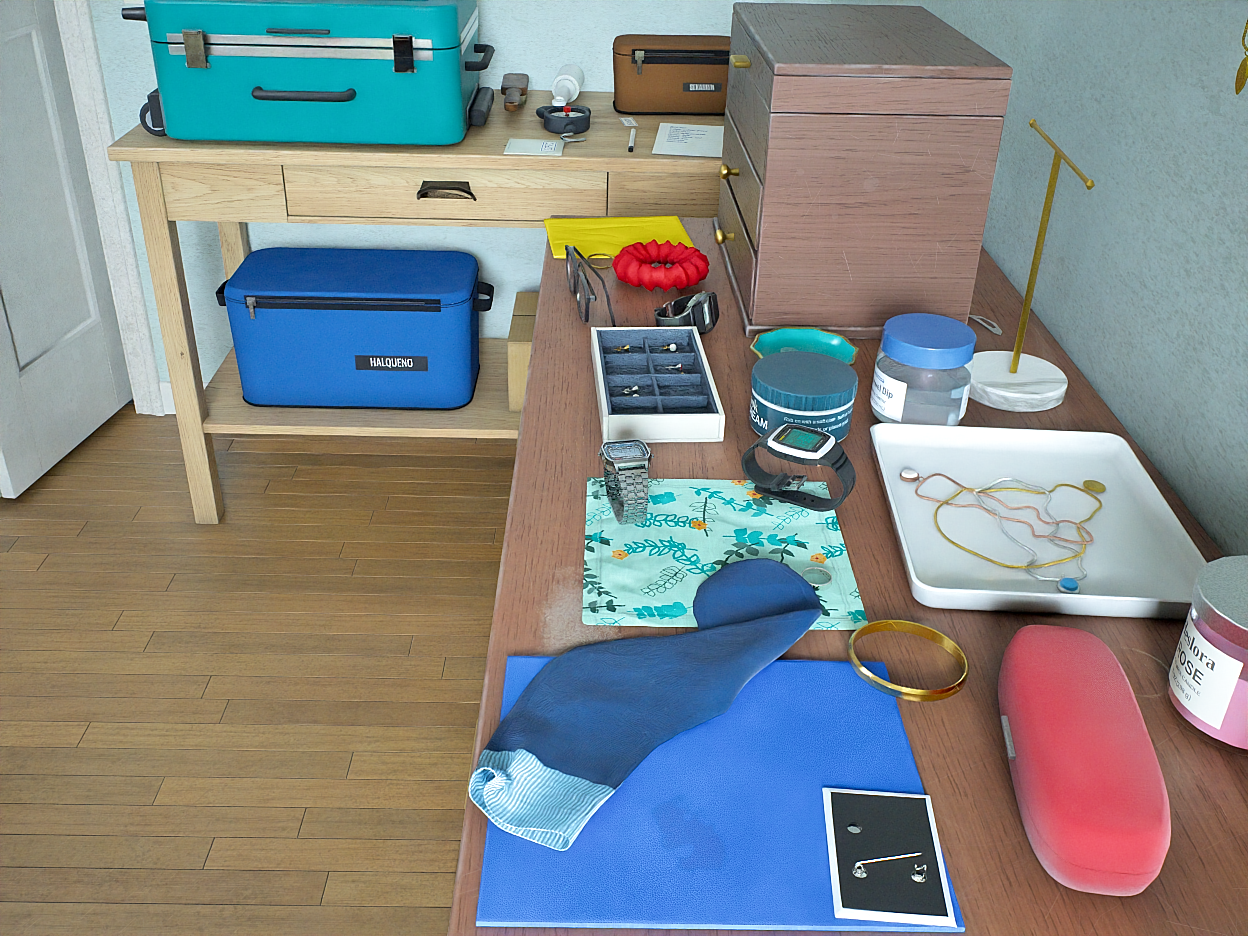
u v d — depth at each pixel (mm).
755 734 628
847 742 625
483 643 2056
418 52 1911
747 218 1098
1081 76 1085
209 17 1886
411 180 2023
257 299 2197
